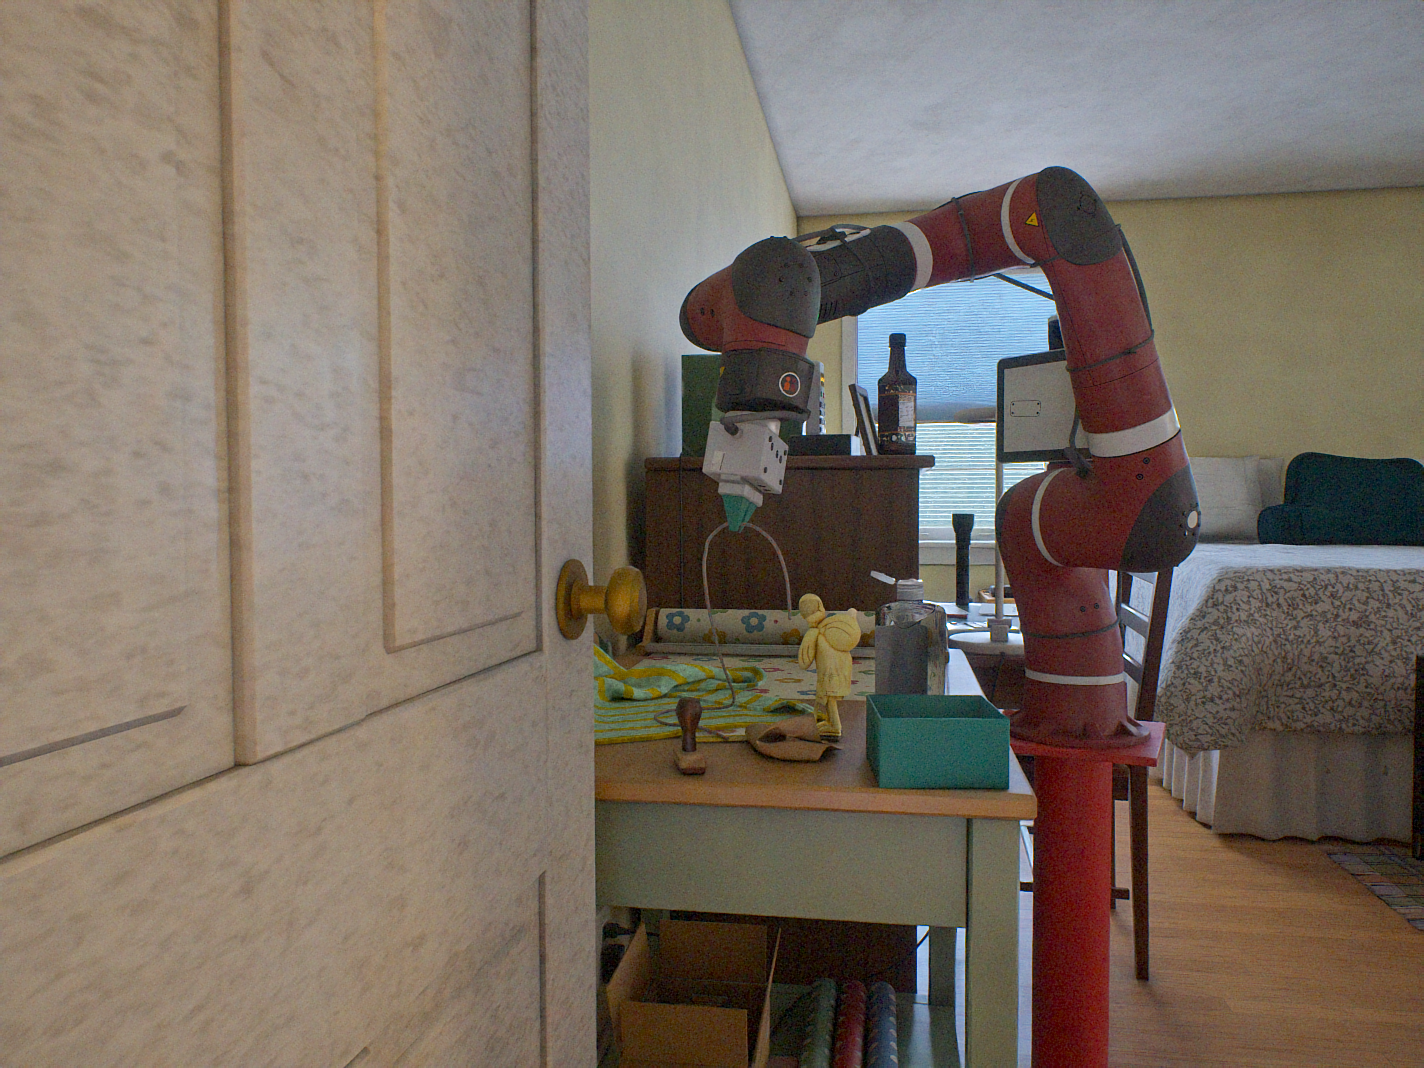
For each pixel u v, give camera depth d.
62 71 0.329
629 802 0.938
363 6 0.514
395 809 0.534
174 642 0.380
